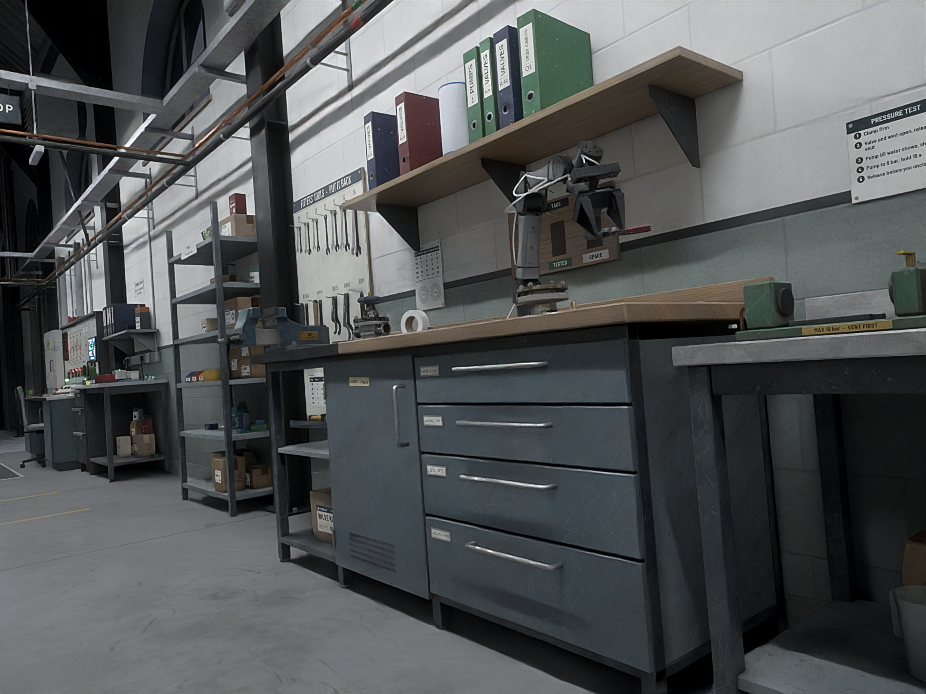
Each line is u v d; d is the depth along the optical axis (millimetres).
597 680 1669
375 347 2167
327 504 2737
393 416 2165
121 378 6483
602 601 1532
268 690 1743
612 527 1501
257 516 3931
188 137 5335
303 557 2975
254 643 2056
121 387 5933
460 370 1828
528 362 1683
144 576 2870
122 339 6940
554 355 1615
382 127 2829
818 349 1144
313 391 3910
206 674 1867
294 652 1967
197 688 1786
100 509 4554
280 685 1765
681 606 1534
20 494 5529
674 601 1519
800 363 1195
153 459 6052
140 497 4921
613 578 1505
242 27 3798
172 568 2960
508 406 1748
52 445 6906
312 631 2115
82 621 2374
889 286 1222
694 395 1348
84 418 6439
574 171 1659
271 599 2447
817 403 1684
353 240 3449
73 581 2881
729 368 1297
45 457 7215
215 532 3598
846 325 1238
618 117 2100
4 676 1967
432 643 1957
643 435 1486
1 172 12262
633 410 1472
